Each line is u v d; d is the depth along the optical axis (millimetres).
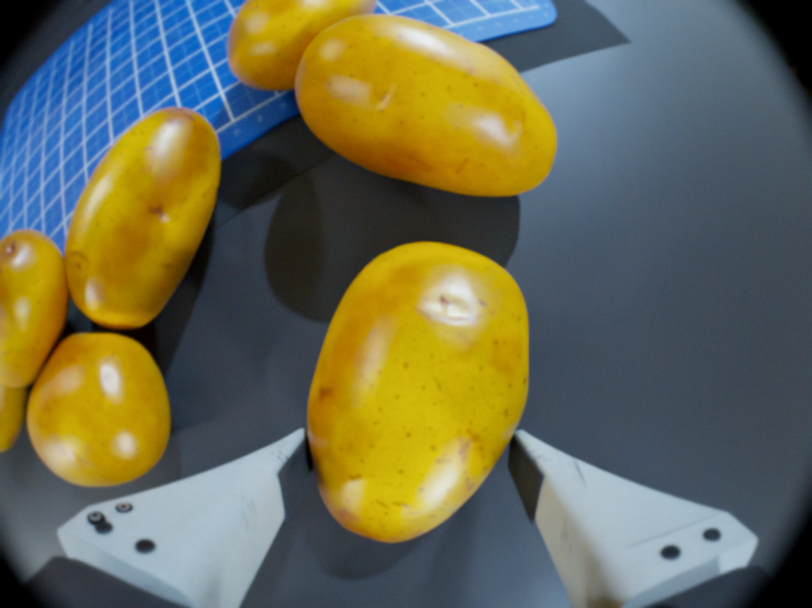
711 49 164
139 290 117
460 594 135
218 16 172
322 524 141
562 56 162
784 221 147
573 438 141
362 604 136
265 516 77
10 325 83
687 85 159
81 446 94
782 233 146
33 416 97
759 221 148
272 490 84
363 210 155
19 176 169
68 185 163
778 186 150
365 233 154
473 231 152
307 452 115
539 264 150
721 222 149
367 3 126
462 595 135
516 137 104
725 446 136
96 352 106
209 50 168
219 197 158
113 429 99
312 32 112
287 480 93
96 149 164
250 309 152
